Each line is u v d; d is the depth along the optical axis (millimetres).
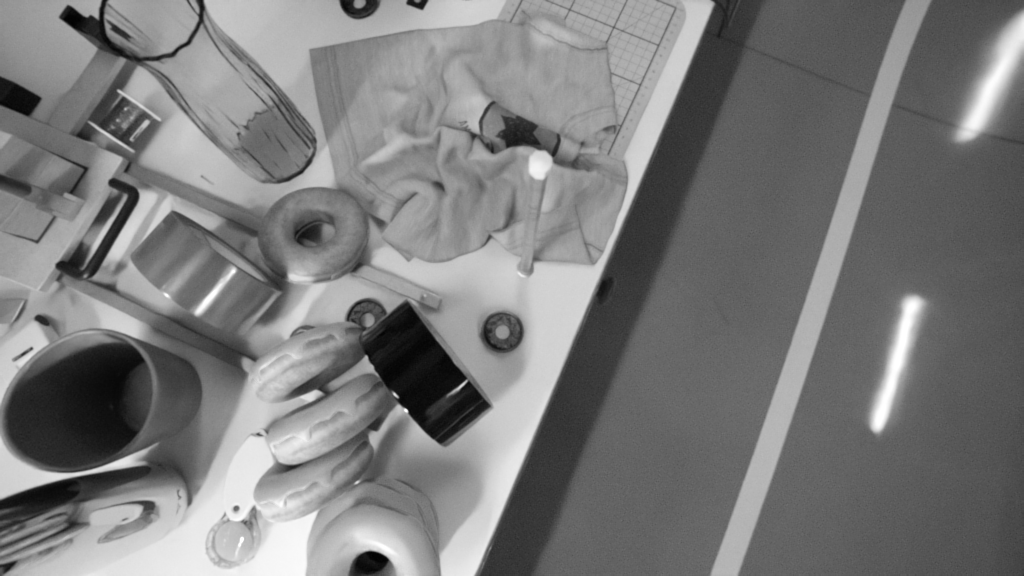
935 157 1659
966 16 1754
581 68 565
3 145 455
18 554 333
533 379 508
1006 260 1592
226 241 536
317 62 573
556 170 500
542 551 1436
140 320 510
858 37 1745
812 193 1637
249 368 500
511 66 565
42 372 427
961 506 1456
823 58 1730
